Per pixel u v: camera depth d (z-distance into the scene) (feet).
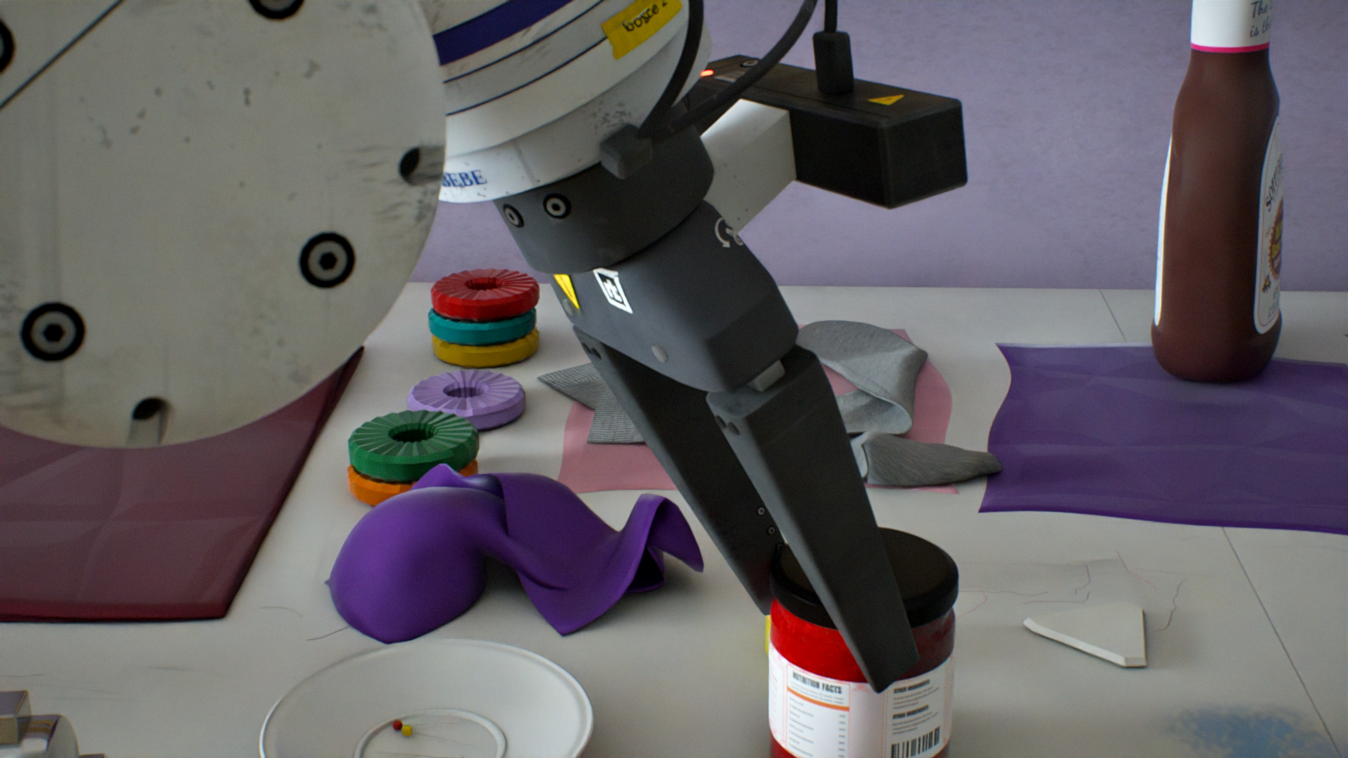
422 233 0.980
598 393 3.201
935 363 3.353
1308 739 2.151
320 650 2.367
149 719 2.213
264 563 2.606
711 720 2.198
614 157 1.530
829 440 1.724
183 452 2.962
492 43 1.483
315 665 2.331
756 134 1.761
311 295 0.949
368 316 0.974
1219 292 3.122
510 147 1.545
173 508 2.758
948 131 1.671
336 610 2.470
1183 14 3.615
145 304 0.907
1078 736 2.159
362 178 0.943
